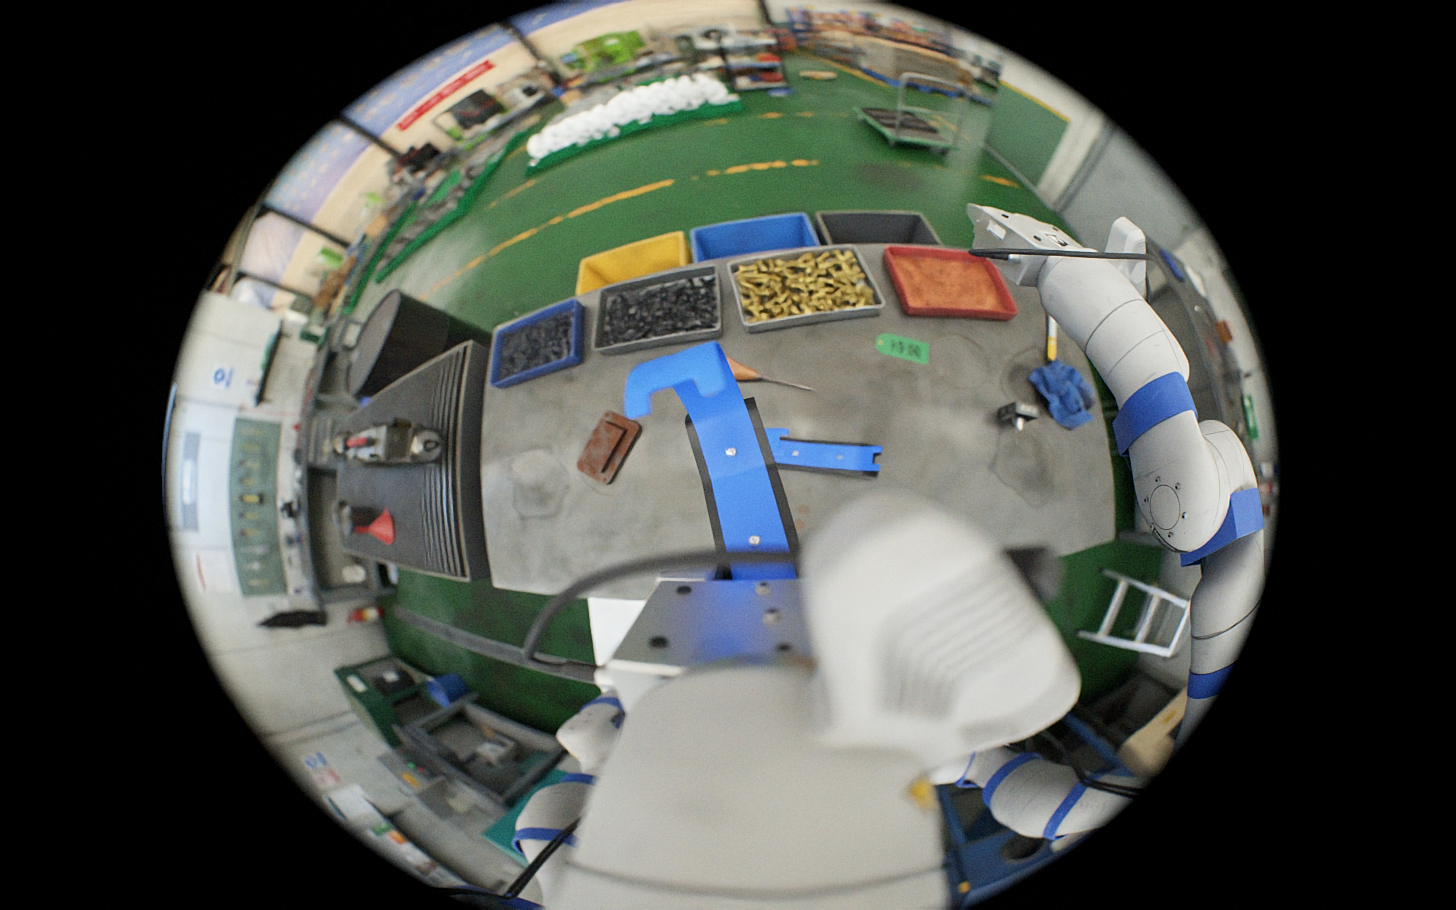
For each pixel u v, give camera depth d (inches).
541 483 22.87
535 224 72.31
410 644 72.45
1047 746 29.22
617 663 3.17
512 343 23.98
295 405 50.93
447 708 50.63
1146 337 2.53
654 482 20.98
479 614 63.79
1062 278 4.12
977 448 16.99
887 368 18.52
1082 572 37.80
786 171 56.47
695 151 63.21
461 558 25.17
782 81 57.55
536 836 3.96
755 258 19.46
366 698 37.54
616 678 3.18
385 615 76.96
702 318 20.47
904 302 17.70
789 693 2.00
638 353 22.00
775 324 19.44
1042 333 15.95
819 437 19.12
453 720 60.72
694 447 8.54
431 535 25.84
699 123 65.51
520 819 4.87
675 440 20.91
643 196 64.07
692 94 54.95
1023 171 36.94
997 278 16.06
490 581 63.17
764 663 2.67
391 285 98.89
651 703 2.26
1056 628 37.88
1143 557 32.26
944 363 17.73
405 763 24.52
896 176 50.48
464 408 26.10
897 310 18.55
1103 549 36.73
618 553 21.16
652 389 4.42
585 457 21.22
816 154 55.30
